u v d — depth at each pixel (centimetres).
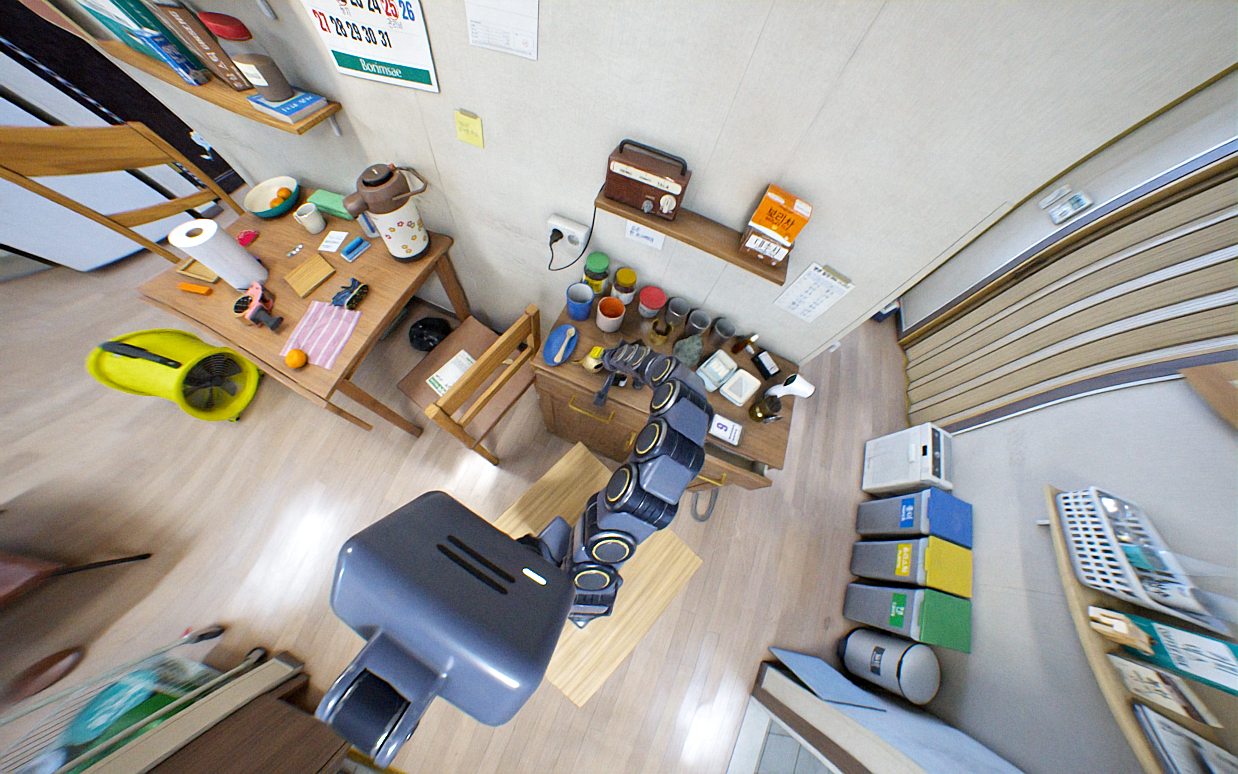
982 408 156.7
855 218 62.3
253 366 133.3
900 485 158.2
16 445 113.7
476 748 105.3
